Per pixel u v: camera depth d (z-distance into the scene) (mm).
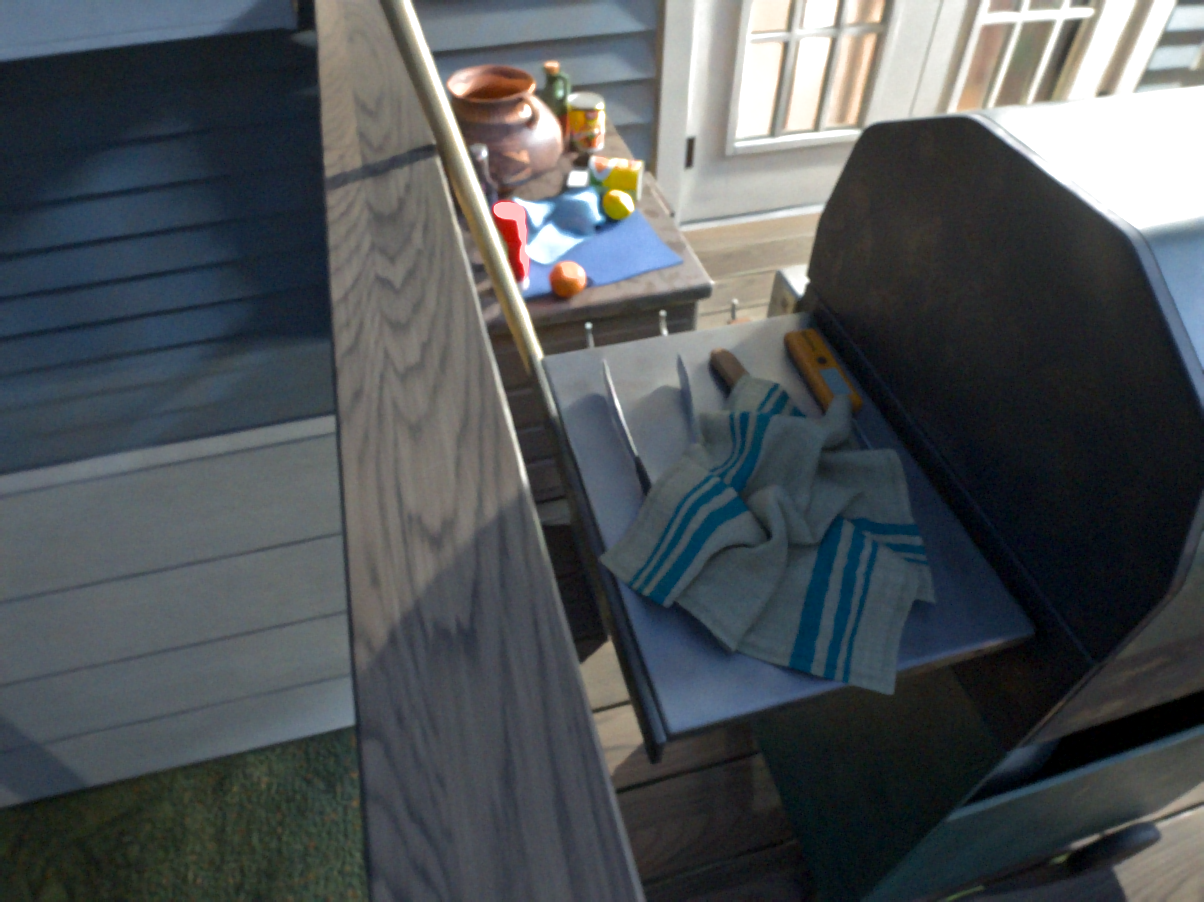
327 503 2942
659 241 1498
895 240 649
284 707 3892
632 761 1362
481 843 389
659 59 2122
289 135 1996
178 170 1977
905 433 690
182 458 2624
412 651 461
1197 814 1292
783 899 1213
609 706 1434
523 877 378
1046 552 545
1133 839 1130
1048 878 1229
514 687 446
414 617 476
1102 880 1225
